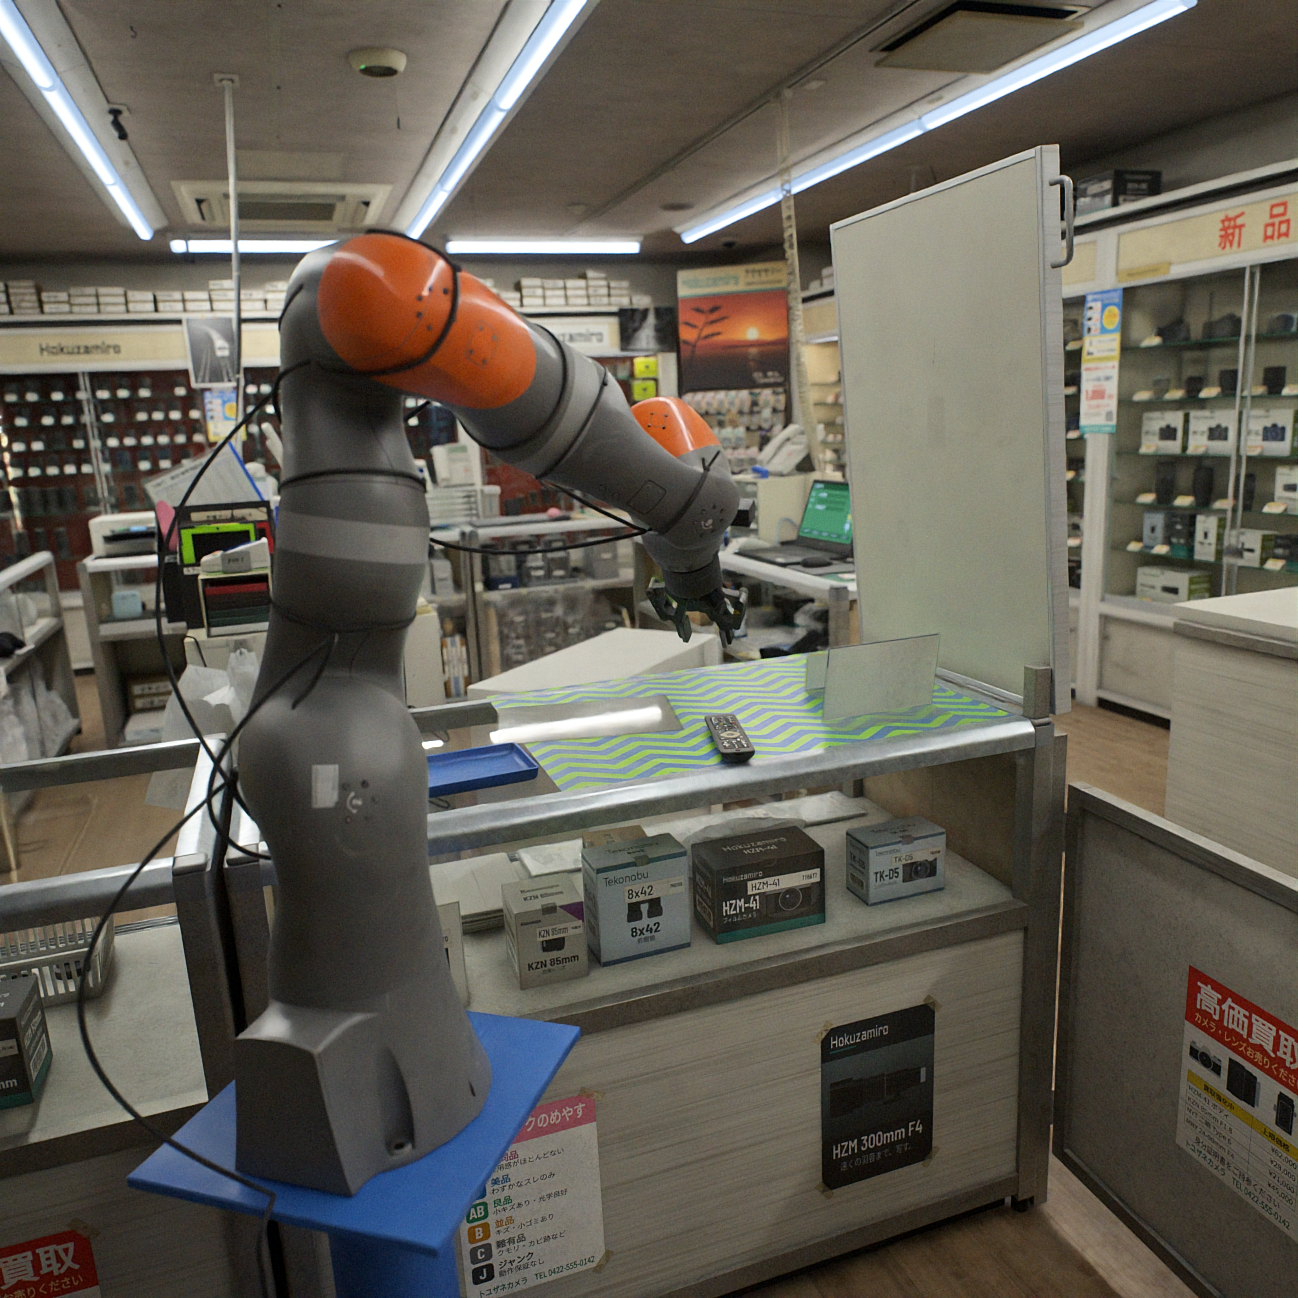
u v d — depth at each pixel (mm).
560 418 1004
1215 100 4056
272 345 6435
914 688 1703
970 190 1582
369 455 909
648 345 7194
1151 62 3545
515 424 978
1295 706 2175
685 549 1172
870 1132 1682
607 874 1545
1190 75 3715
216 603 2636
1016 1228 1800
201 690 2607
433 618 2805
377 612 931
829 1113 1646
